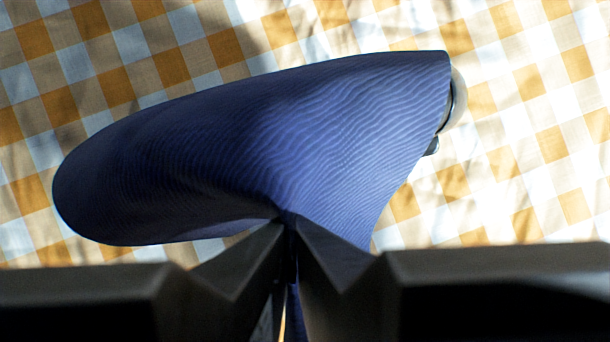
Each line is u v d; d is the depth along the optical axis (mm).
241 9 280
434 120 127
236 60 279
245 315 62
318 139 114
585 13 295
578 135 294
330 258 72
